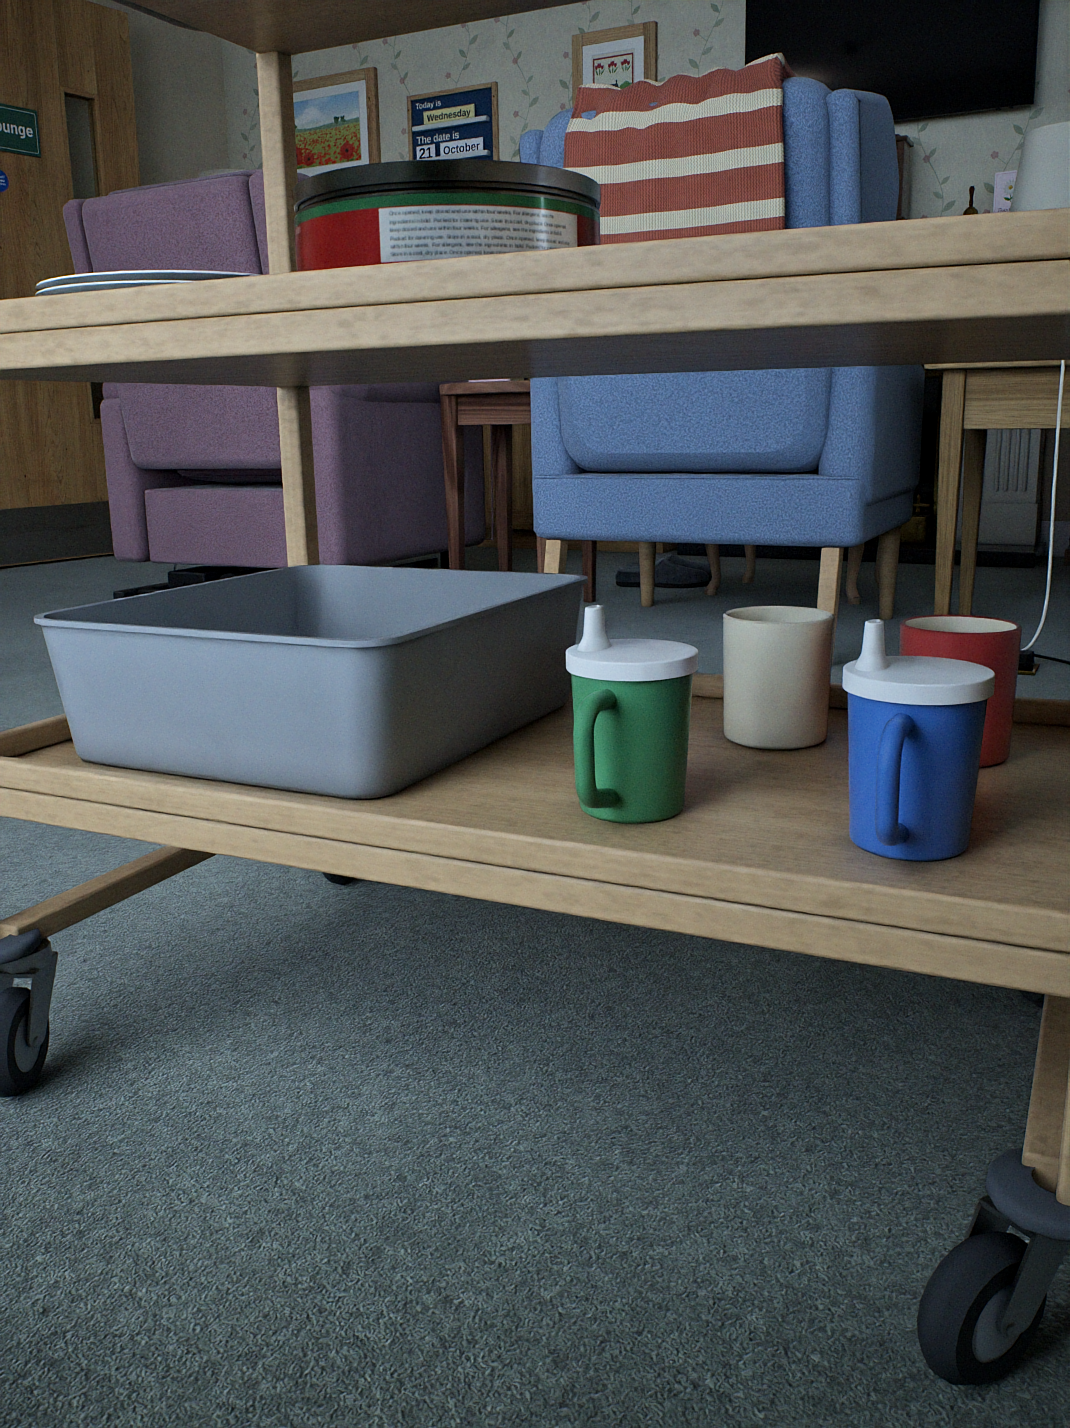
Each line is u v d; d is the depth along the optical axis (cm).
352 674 74.9
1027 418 239.3
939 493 249.2
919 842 65.3
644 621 294.3
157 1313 66.3
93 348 70.7
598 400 247.2
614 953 110.9
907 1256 69.7
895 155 229.0
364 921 119.1
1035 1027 95.7
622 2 442.9
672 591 345.0
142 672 82.6
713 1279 68.3
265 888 128.1
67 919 93.1
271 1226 73.6
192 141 518.2
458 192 65.8
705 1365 61.9
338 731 76.7
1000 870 64.3
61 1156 81.0
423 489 317.1
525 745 91.2
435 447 320.2
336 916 120.5
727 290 54.1
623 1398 59.9
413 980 106.2
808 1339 63.5
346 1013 100.4
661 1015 99.1
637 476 249.4
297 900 124.7
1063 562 396.6
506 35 466.3
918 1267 68.8
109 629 82.1
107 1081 90.4
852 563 313.1
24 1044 87.6
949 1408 58.8
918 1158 79.1
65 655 85.4
